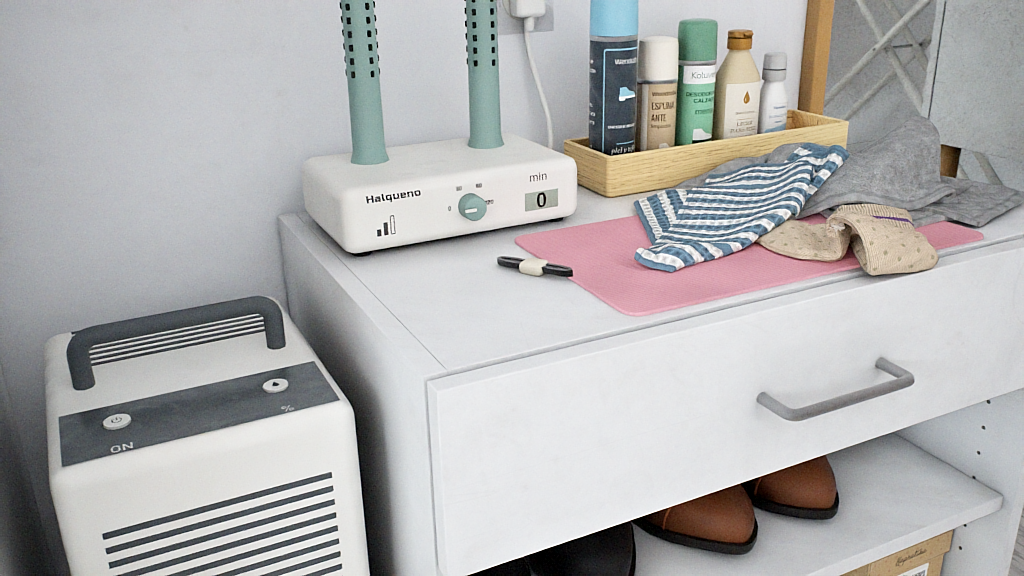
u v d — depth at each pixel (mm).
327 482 687
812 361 742
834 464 1061
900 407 813
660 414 686
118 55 853
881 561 1021
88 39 838
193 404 681
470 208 830
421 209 825
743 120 1064
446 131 1023
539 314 696
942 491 1006
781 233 811
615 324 676
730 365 702
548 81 1059
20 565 711
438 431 603
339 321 790
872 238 739
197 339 789
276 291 996
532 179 866
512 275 774
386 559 795
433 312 705
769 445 752
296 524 686
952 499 992
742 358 705
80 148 864
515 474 643
